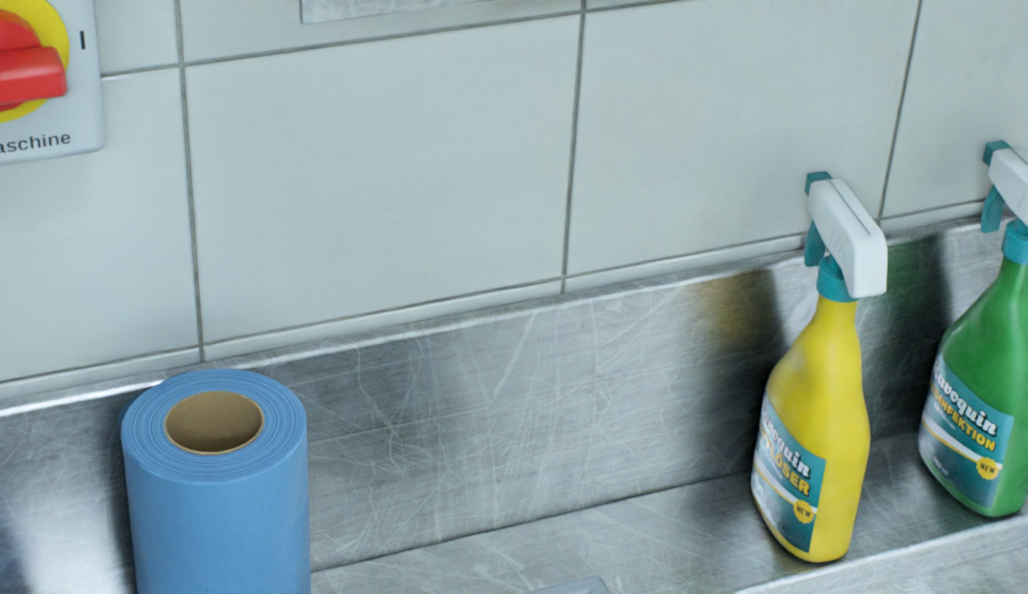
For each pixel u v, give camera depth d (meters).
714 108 1.168
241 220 1.078
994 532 1.316
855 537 1.296
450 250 1.151
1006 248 1.233
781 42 1.158
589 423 1.265
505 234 1.161
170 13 0.984
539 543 1.275
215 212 1.067
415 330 1.161
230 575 1.057
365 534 1.243
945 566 1.316
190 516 1.029
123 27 0.978
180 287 1.088
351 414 1.176
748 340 1.279
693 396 1.290
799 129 1.206
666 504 1.316
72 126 0.921
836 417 1.205
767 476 1.282
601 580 1.148
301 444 1.052
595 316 1.210
